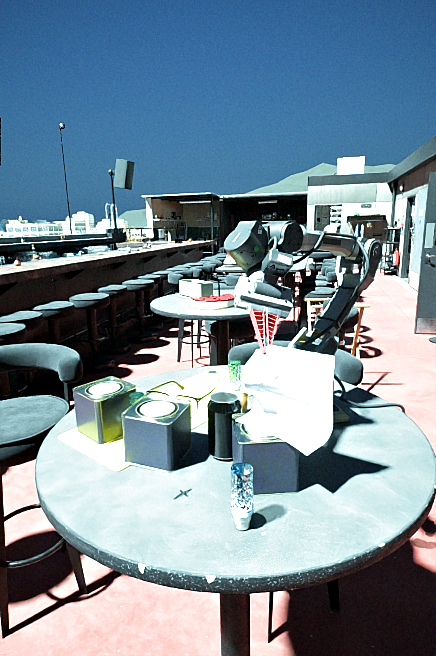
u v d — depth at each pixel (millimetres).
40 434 1393
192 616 1550
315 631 1481
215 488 678
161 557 539
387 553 560
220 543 560
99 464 756
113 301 4804
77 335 5016
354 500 640
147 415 732
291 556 535
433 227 5007
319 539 563
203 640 1459
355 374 1391
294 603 1593
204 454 781
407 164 9375
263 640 1454
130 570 536
